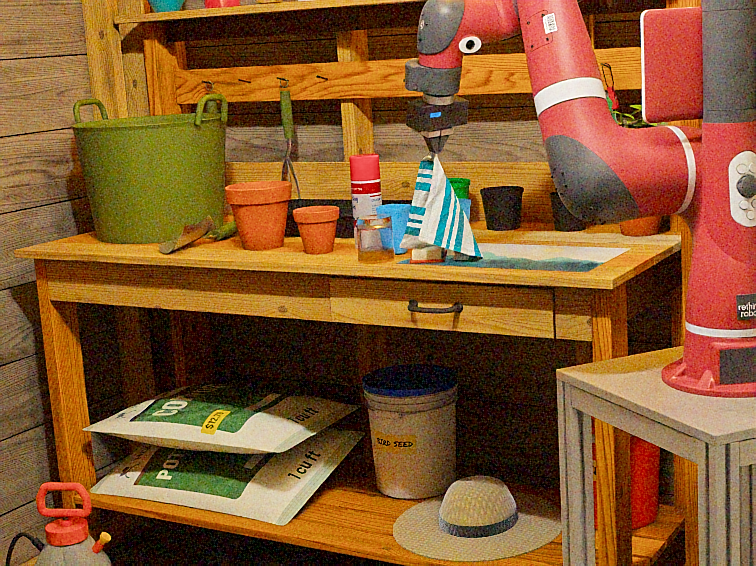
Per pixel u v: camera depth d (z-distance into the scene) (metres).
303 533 2.777
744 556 2.178
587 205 1.819
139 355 3.420
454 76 2.333
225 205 3.352
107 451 3.439
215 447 2.900
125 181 2.899
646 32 1.778
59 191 3.237
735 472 1.668
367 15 2.993
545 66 1.856
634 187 1.810
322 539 2.737
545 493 2.924
